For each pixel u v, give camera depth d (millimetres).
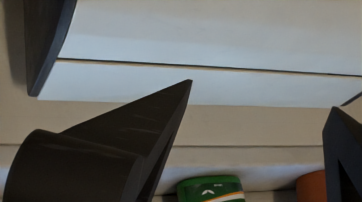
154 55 539
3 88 640
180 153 690
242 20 525
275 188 856
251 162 724
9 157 606
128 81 573
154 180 145
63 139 104
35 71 543
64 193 97
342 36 577
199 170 704
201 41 534
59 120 649
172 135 155
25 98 645
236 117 747
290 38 560
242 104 671
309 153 767
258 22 532
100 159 100
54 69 527
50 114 648
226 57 564
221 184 729
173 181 735
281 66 599
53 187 98
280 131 765
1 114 625
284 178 807
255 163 726
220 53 556
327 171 161
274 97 665
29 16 587
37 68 535
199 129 717
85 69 536
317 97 685
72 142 103
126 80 570
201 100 643
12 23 683
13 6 695
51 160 99
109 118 131
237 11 517
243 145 733
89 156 100
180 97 152
